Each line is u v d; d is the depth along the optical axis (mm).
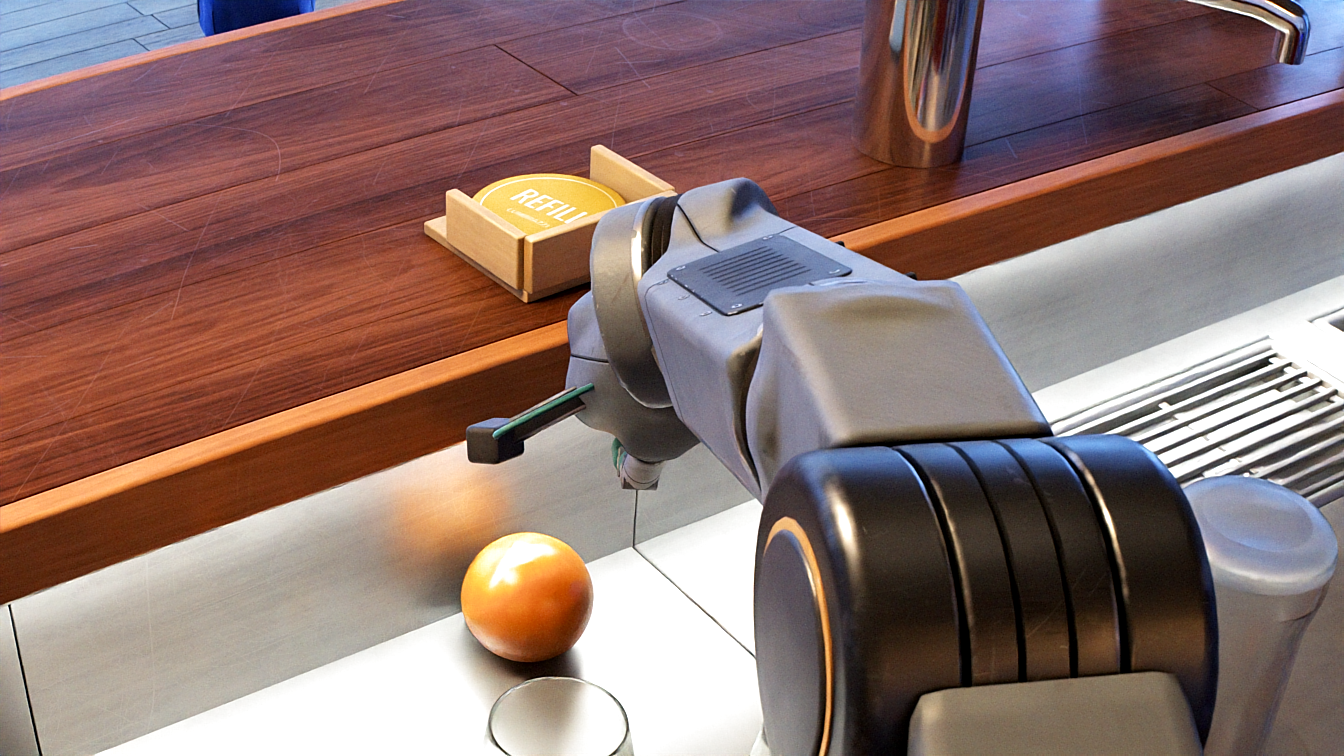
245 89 1300
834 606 430
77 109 1285
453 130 1239
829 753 444
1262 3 1081
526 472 1107
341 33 1374
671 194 1072
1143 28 1382
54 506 926
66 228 1149
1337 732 1048
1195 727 419
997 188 1168
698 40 1353
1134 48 1350
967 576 423
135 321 1059
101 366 1024
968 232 1151
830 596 433
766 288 598
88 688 1031
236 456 962
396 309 1061
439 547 1107
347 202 1162
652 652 1116
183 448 960
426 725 1073
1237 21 1400
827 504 436
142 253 1120
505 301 1065
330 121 1255
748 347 547
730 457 603
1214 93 1290
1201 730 432
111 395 1001
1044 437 467
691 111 1257
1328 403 1328
